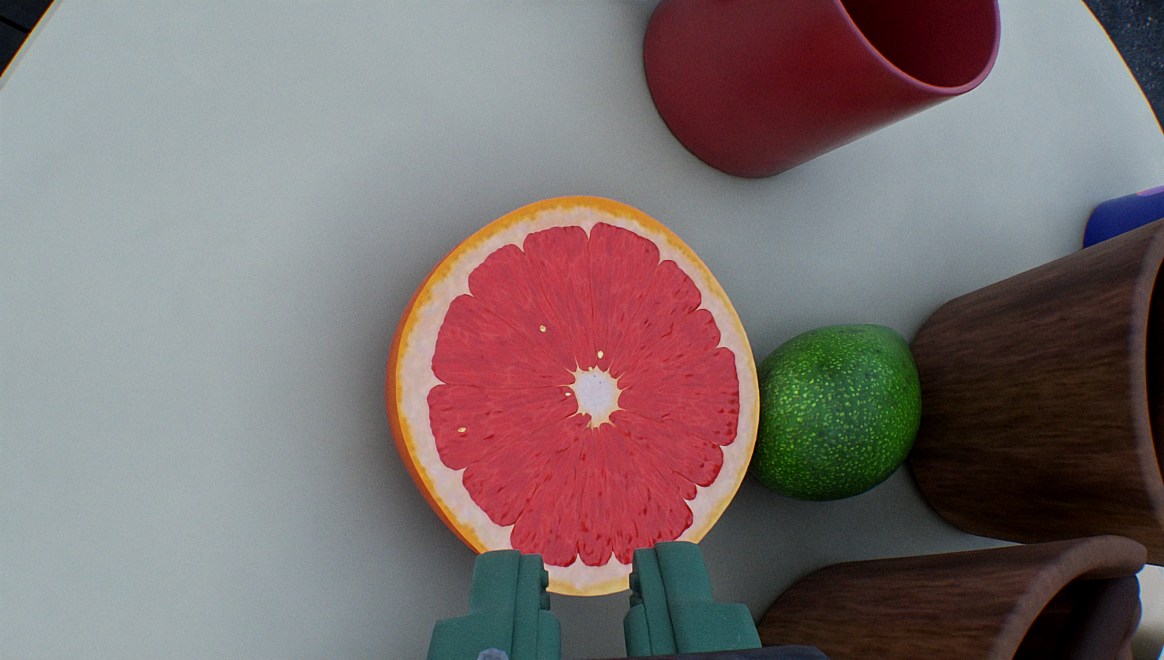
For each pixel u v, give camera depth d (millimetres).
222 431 261
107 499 245
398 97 296
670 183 338
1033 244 427
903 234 387
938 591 260
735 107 309
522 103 315
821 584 318
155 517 250
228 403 263
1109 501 278
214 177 268
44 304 243
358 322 283
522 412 256
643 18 342
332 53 288
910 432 300
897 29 328
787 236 358
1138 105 495
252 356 267
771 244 354
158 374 255
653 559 144
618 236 275
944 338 355
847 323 367
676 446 276
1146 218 412
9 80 243
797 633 301
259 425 266
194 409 258
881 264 379
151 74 262
